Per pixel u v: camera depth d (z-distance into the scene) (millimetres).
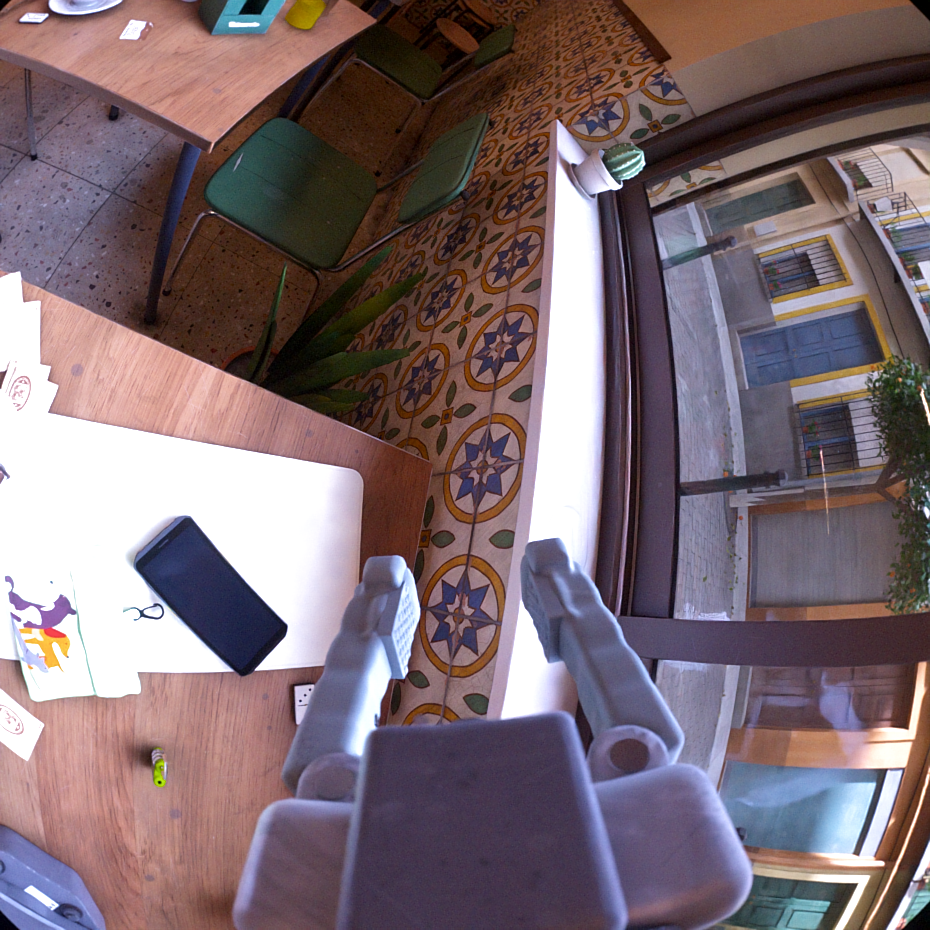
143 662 297
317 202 822
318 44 508
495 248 757
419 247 1060
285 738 381
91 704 250
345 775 73
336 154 873
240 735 348
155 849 236
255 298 1145
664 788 53
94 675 245
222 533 378
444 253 922
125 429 320
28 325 245
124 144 805
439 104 1878
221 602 352
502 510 519
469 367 678
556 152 663
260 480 414
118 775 244
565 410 513
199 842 274
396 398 829
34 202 622
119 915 161
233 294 1095
